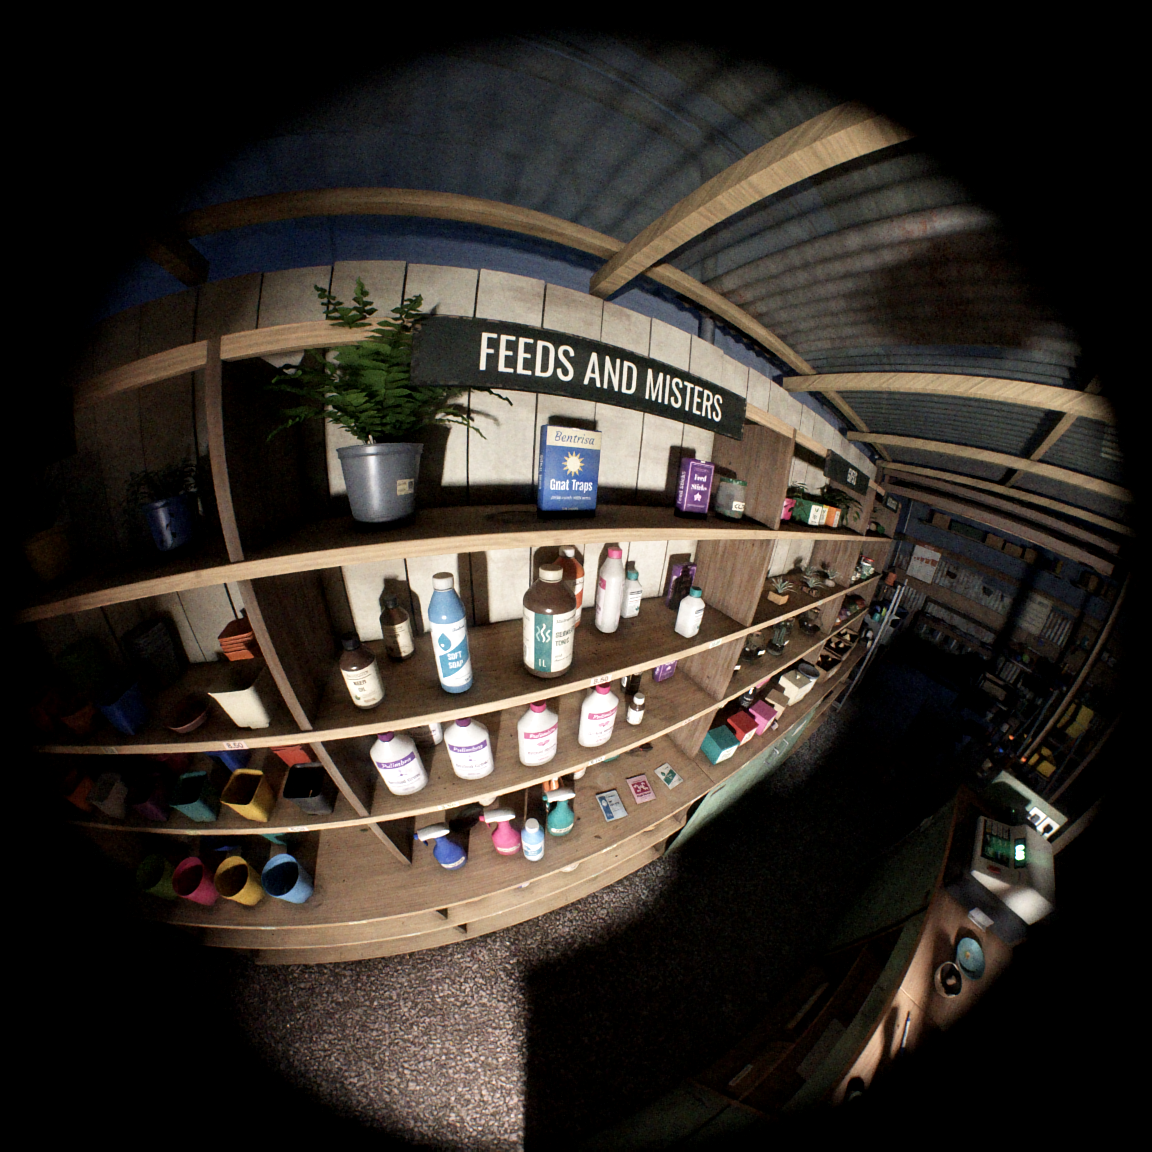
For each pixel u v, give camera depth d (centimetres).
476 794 61.5
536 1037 52.6
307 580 46.1
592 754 75.8
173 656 35.5
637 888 122.2
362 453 33.5
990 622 223.1
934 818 69.5
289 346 19.8
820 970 58.6
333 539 35.2
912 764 165.4
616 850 106.5
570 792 73.2
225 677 33.1
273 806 43.3
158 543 22.8
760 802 167.2
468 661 52.2
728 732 111.6
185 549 26.8
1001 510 119.0
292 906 40.7
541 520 50.4
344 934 55.9
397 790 56.0
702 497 67.3
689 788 98.0
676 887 121.1
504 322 28.7
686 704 94.9
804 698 142.6
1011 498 94.3
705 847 142.4
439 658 49.2
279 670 32.9
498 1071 37.0
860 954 45.5
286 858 47.5
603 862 101.4
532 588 55.1
